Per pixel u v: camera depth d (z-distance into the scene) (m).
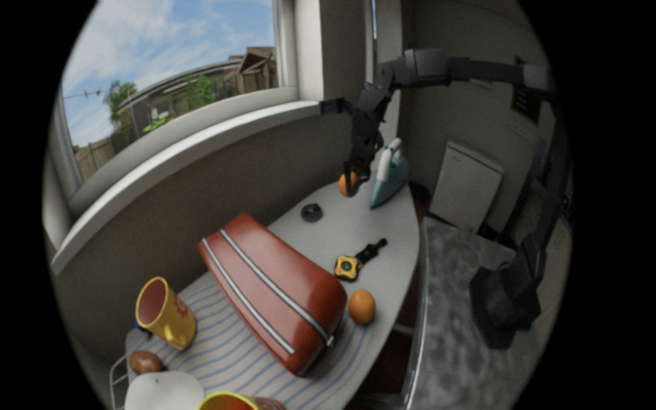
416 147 1.868
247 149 0.367
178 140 0.317
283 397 0.146
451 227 0.373
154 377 0.091
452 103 1.240
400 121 1.370
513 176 0.790
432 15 0.880
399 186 0.498
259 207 0.453
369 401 0.251
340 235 0.386
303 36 0.430
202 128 0.360
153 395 0.067
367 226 0.400
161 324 0.135
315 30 0.389
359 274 0.301
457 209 1.305
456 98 1.171
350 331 0.219
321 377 0.168
